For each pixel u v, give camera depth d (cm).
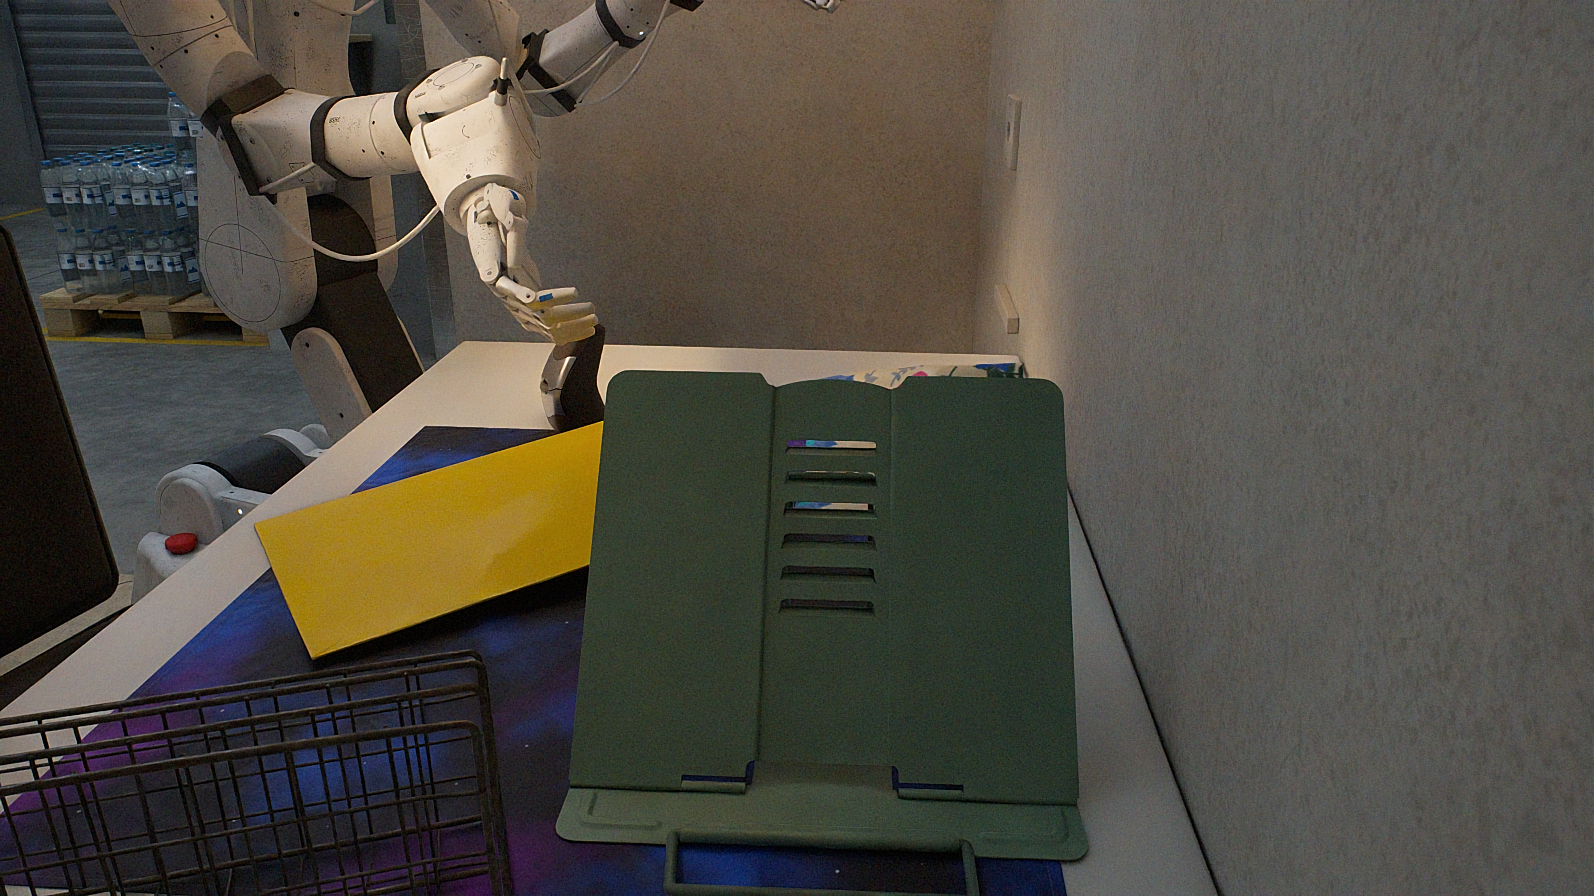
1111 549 76.5
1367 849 36.4
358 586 72.4
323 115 113.5
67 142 614.1
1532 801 27.5
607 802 55.0
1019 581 58.4
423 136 100.1
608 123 183.8
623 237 190.6
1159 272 65.8
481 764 37.7
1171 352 62.6
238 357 368.2
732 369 120.7
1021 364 95.8
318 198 149.2
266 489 165.3
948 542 59.2
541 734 60.3
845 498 60.4
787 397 62.4
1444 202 32.7
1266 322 47.4
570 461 84.4
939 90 178.4
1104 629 71.0
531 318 93.5
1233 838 49.6
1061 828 53.3
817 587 59.0
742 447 61.2
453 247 193.2
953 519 59.6
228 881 49.9
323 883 37.9
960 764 55.6
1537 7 28.4
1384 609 35.7
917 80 178.1
